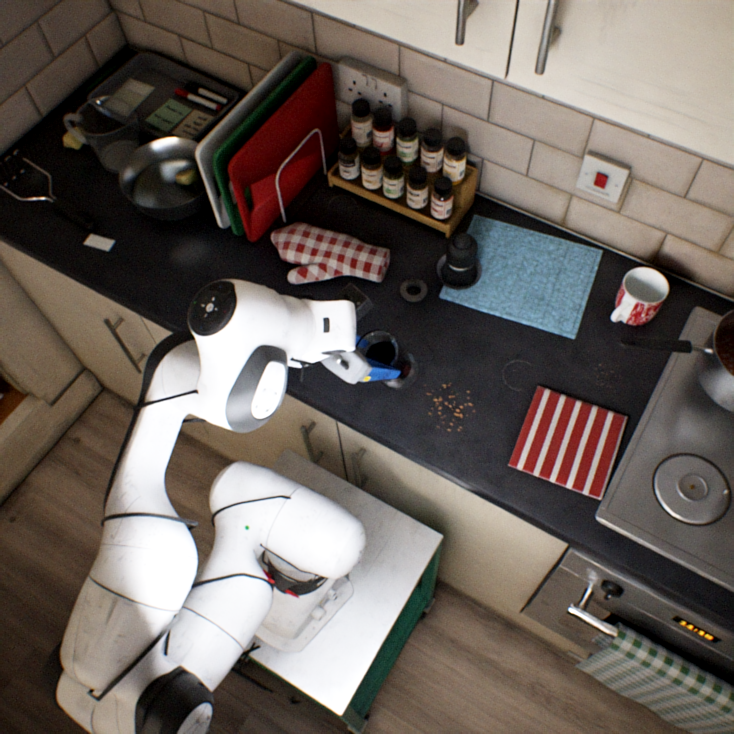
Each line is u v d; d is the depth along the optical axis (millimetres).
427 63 1407
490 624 2049
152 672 842
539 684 1973
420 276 1516
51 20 1644
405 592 1399
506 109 1396
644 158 1320
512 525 1407
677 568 1220
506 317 1461
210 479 2266
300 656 1345
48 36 1658
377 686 1787
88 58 1781
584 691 1963
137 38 1827
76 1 1679
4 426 2138
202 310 842
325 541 1061
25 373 2078
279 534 1075
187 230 1581
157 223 1592
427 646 2023
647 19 766
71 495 2246
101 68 1837
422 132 1567
